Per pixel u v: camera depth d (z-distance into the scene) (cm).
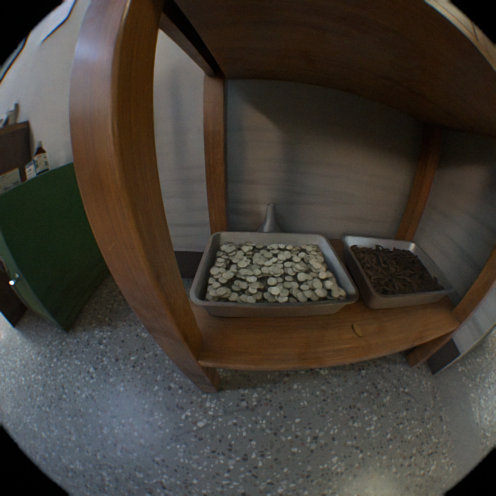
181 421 28.0
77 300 47.9
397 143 40.9
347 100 36.2
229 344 26.4
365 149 43.6
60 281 40.1
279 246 43.9
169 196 53.5
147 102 9.0
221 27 10.7
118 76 5.3
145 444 19.9
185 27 10.4
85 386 26.9
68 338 37.6
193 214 57.0
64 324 38.6
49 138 34.3
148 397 31.5
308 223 58.1
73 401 20.7
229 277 33.4
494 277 15.2
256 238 45.7
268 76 29.1
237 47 16.3
